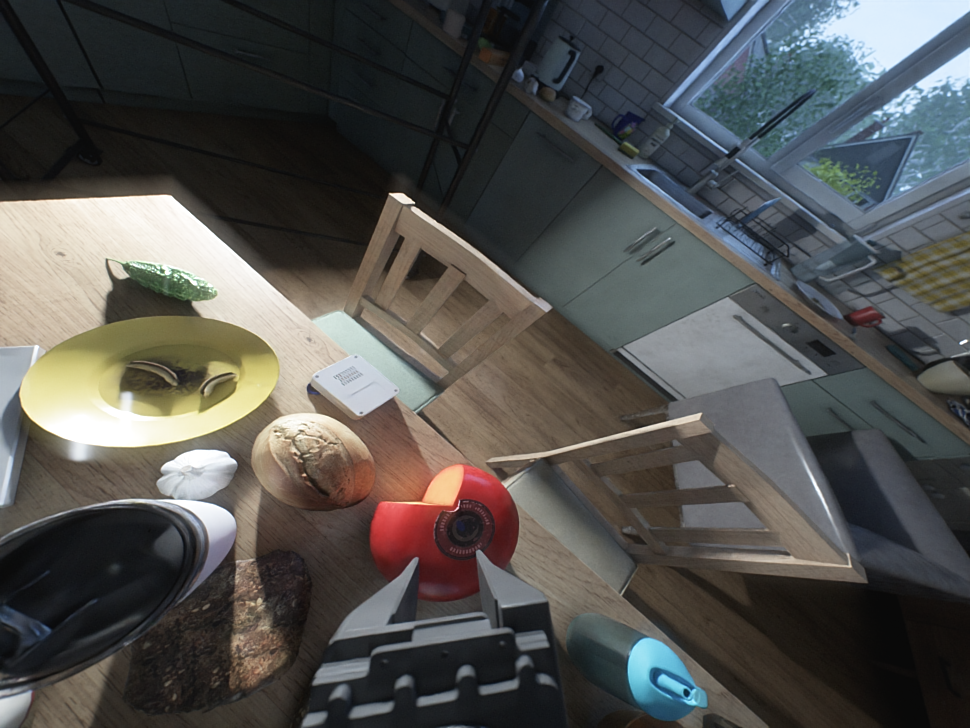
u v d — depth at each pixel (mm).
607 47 1528
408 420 451
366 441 411
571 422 1528
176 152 1470
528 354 1678
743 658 1203
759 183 1492
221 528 217
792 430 988
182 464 293
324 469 309
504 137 1503
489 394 1420
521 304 582
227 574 273
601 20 1486
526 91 1352
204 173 1468
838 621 1508
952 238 1268
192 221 491
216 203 1398
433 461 433
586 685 359
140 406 333
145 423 322
